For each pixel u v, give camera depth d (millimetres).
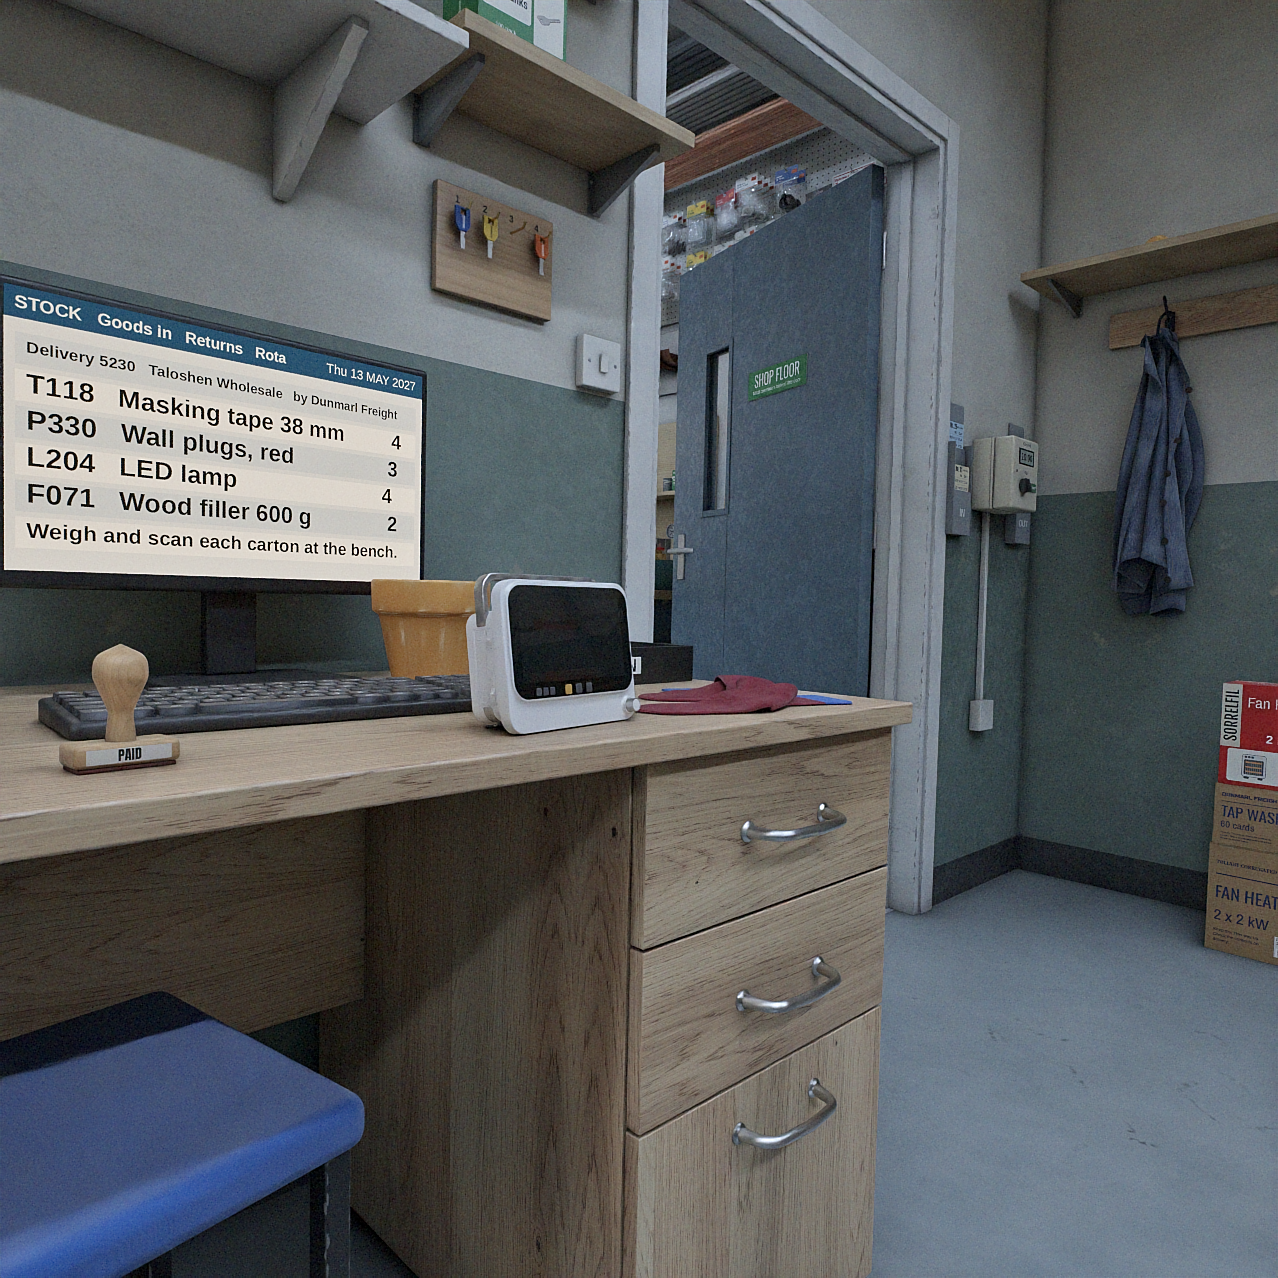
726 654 3105
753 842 898
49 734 691
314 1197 652
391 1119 1118
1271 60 2413
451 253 1367
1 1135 596
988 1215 1256
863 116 2244
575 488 1578
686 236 3912
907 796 2481
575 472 1576
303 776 557
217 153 1143
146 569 963
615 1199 825
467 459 1422
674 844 818
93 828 475
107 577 937
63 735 675
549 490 1538
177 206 1114
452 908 1012
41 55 1008
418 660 1063
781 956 939
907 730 2478
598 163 1531
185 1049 715
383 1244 1174
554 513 1548
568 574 1576
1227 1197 1302
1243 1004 1950
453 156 1379
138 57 1076
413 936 1073
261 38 1076
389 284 1316
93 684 1053
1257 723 2191
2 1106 629
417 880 1065
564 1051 874
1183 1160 1389
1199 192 2541
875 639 2546
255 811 534
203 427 999
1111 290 2704
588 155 1504
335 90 1090
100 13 1033
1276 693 2162
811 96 2139
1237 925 2228
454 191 1365
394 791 597
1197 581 2560
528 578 797
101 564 931
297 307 1224
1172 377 2508
